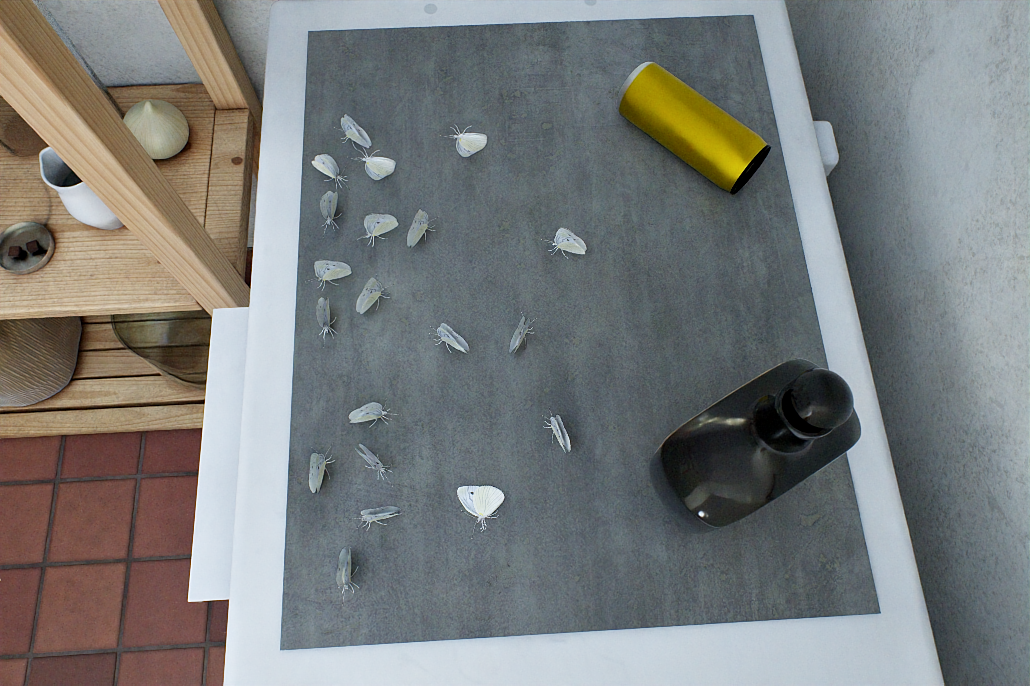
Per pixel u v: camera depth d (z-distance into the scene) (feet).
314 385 2.004
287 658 1.783
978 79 2.102
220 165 3.125
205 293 2.830
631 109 2.191
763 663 1.791
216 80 3.061
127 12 2.904
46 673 4.306
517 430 1.968
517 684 1.769
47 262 2.956
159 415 4.584
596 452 1.950
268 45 2.421
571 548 1.866
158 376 4.670
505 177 2.233
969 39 2.132
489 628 1.800
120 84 3.277
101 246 2.990
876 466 1.957
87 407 4.639
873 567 1.870
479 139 2.169
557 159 2.256
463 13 2.459
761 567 1.856
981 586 2.198
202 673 4.318
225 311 2.154
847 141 2.873
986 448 2.145
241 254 3.031
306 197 2.202
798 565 1.858
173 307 2.932
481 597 1.824
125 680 4.299
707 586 1.839
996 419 2.096
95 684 4.289
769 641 1.808
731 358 2.044
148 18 2.938
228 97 3.161
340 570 1.776
